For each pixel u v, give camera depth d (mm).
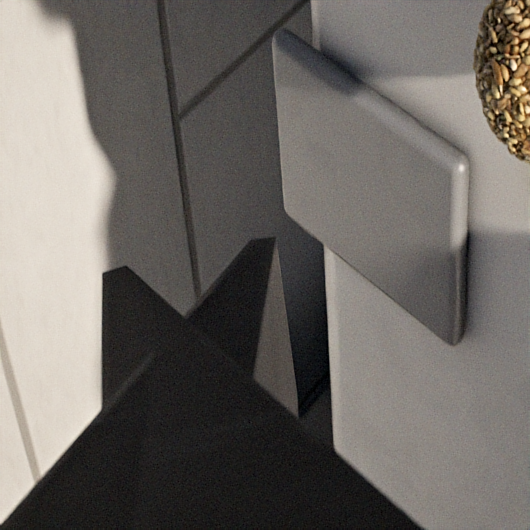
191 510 51
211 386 60
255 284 71
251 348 64
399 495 416
